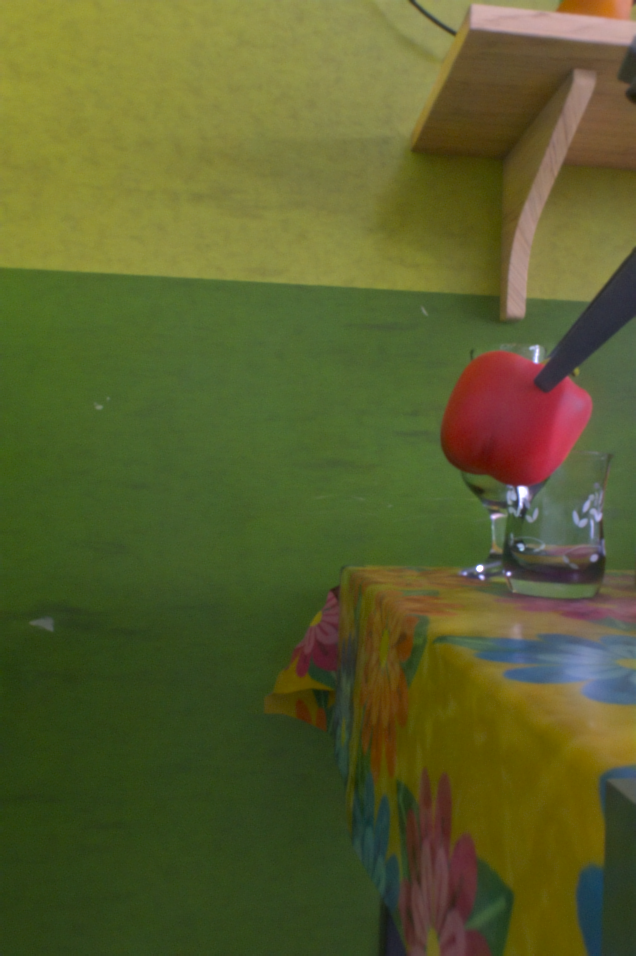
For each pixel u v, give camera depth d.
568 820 0.196
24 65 0.765
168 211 0.778
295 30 0.796
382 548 0.795
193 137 0.782
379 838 0.417
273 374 0.786
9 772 0.750
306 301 0.791
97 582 0.763
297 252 0.792
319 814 0.783
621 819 0.161
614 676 0.274
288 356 0.788
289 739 0.781
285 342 0.788
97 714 0.760
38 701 0.754
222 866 0.771
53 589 0.758
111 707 0.762
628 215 0.832
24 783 0.752
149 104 0.778
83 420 0.764
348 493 0.792
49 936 0.751
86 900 0.756
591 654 0.313
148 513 0.769
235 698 0.776
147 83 0.778
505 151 0.796
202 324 0.779
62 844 0.754
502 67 0.640
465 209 0.812
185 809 0.768
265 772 0.777
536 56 0.623
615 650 0.323
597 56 0.619
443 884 0.300
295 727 0.782
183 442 0.775
